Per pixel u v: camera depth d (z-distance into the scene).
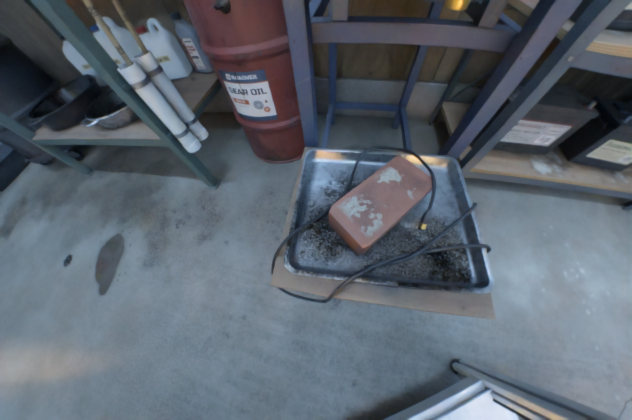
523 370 0.448
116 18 0.724
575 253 0.581
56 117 0.640
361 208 0.302
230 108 1.105
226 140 1.000
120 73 0.396
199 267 0.666
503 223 0.662
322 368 0.499
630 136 0.472
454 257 0.307
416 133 0.924
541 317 0.504
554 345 0.464
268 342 0.539
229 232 0.727
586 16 0.257
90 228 0.786
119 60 0.726
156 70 0.452
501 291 0.553
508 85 0.261
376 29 0.265
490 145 0.537
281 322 0.564
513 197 0.711
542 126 0.550
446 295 0.283
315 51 0.781
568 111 0.485
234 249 0.691
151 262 0.687
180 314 0.591
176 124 0.543
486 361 0.470
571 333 0.471
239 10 0.393
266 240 0.700
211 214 0.774
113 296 0.630
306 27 0.249
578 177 0.590
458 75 0.733
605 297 0.502
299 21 0.243
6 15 0.707
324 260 0.322
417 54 0.643
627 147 0.502
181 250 0.704
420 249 0.307
